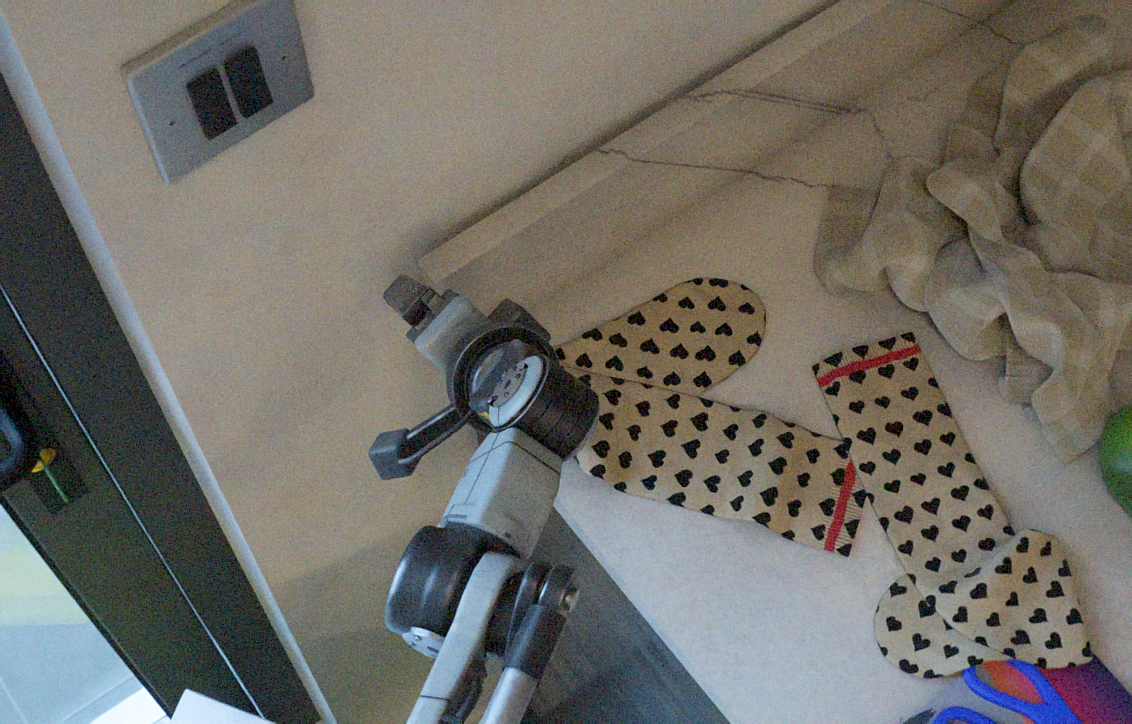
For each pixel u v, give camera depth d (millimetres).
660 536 1028
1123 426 1004
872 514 1033
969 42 1203
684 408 1064
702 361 1077
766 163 1153
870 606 1006
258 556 1188
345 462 1165
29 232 914
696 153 1081
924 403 1065
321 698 1525
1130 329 1069
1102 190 1104
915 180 1097
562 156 1041
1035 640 978
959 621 986
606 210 1062
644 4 969
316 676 1431
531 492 773
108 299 1001
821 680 985
